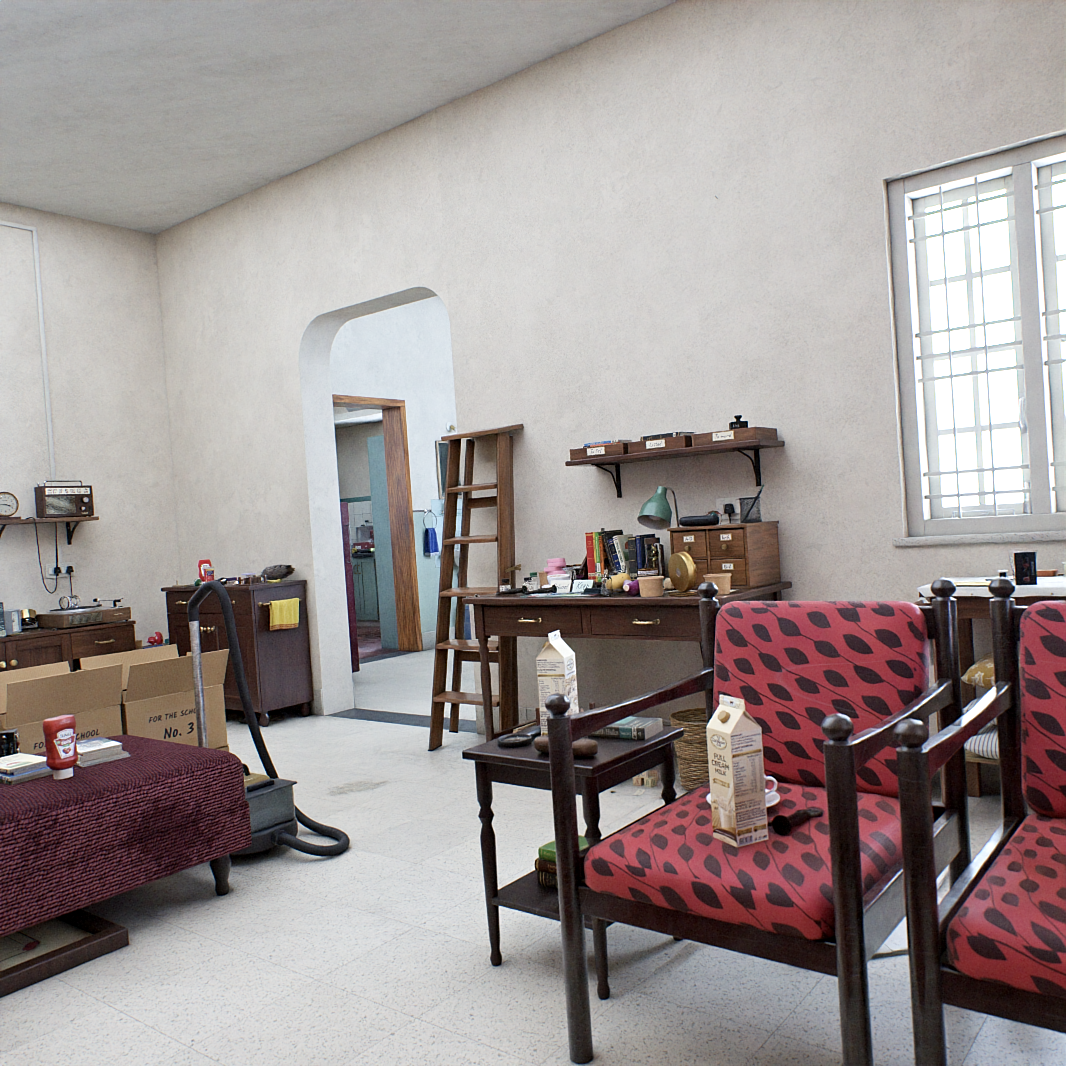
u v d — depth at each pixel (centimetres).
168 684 355.0
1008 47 314.4
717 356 385.7
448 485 455.2
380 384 788.8
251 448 581.8
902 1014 192.7
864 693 200.6
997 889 149.1
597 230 417.9
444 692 451.7
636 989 210.2
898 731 141.8
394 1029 200.3
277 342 560.4
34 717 316.9
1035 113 310.6
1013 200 328.7
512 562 441.4
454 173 467.5
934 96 329.4
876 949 155.9
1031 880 149.8
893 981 206.1
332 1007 211.3
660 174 397.1
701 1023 194.5
